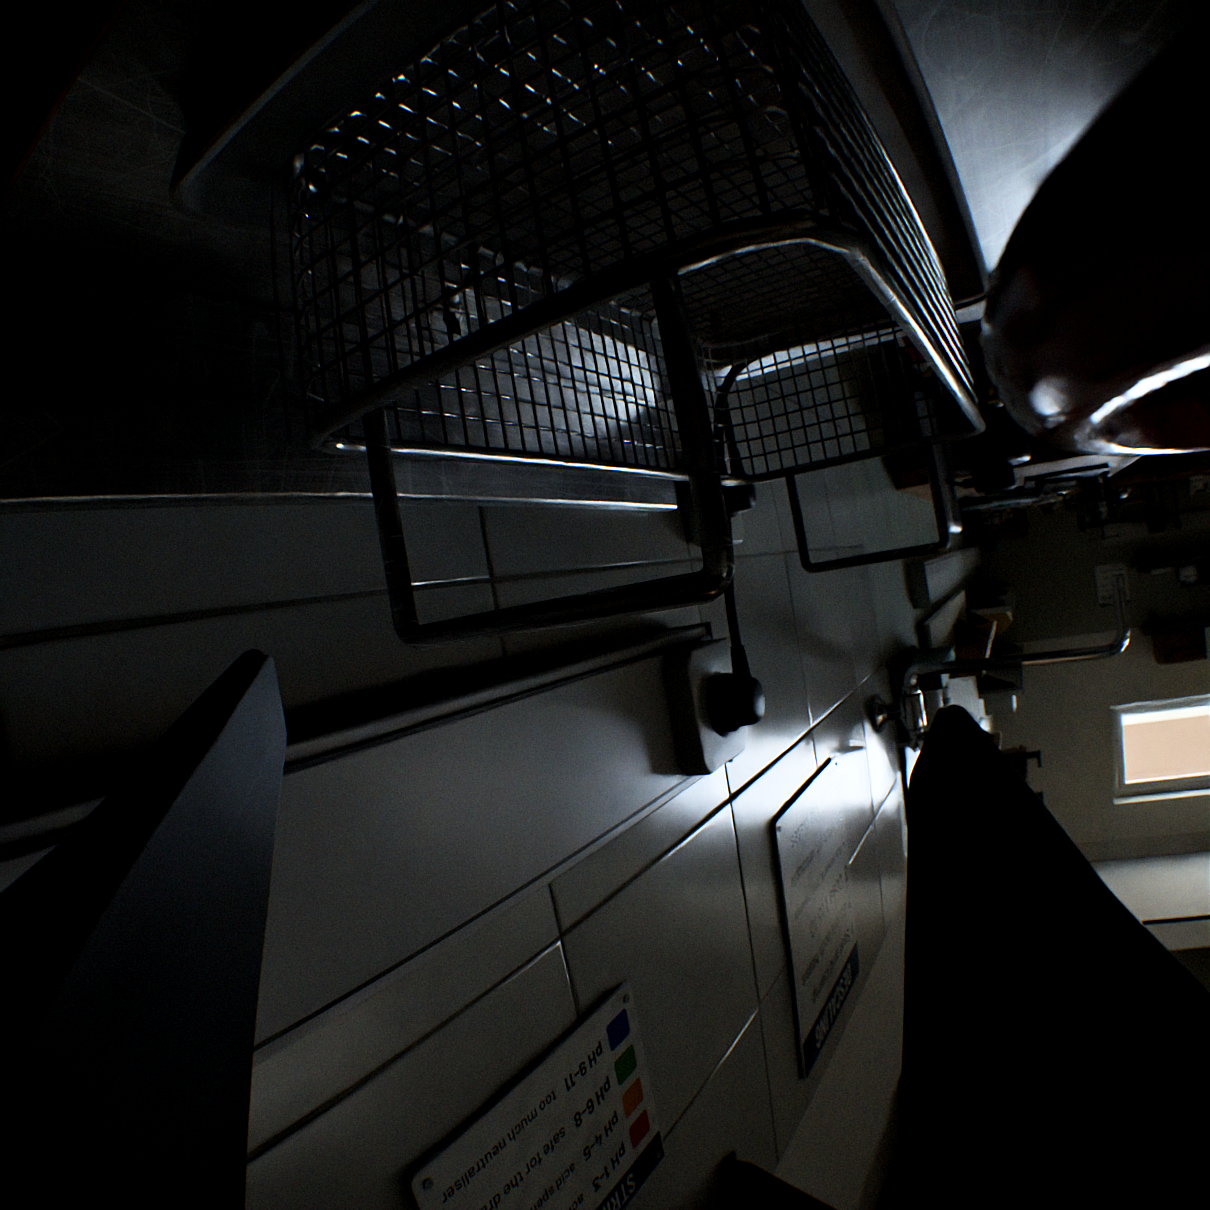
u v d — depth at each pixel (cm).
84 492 19.8
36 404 18.4
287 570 28.2
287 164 15.7
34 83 9.1
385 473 15.0
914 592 161.2
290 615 28.1
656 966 48.2
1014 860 5.9
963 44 16.0
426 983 31.2
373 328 31.5
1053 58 16.2
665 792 45.1
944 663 105.1
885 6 12.3
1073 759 358.9
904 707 108.4
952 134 21.0
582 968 41.3
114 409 20.7
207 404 23.9
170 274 21.9
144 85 12.8
